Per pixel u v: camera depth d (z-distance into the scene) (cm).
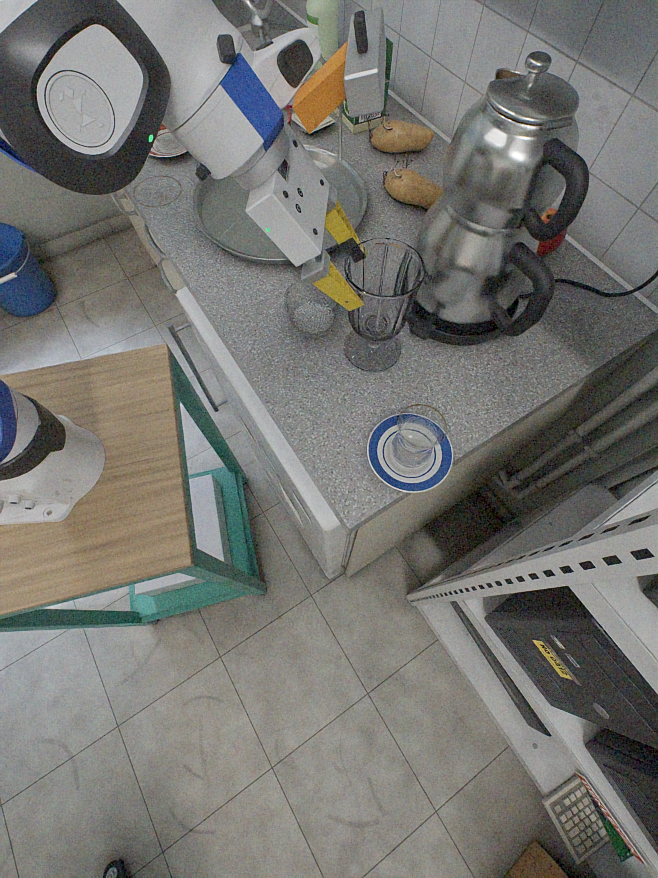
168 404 70.8
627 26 50.5
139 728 116.1
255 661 123.4
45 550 60.4
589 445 86.8
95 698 118.9
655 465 77.5
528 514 124.4
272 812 108.8
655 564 31.7
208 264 67.2
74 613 85.9
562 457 101.2
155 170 77.0
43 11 22.8
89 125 25.6
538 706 73.9
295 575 133.7
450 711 118.7
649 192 57.2
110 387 72.1
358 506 50.7
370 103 28.2
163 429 68.8
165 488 64.6
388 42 72.9
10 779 111.0
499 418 56.0
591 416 87.0
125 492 64.2
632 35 50.5
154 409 70.4
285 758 113.6
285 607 129.7
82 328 174.1
